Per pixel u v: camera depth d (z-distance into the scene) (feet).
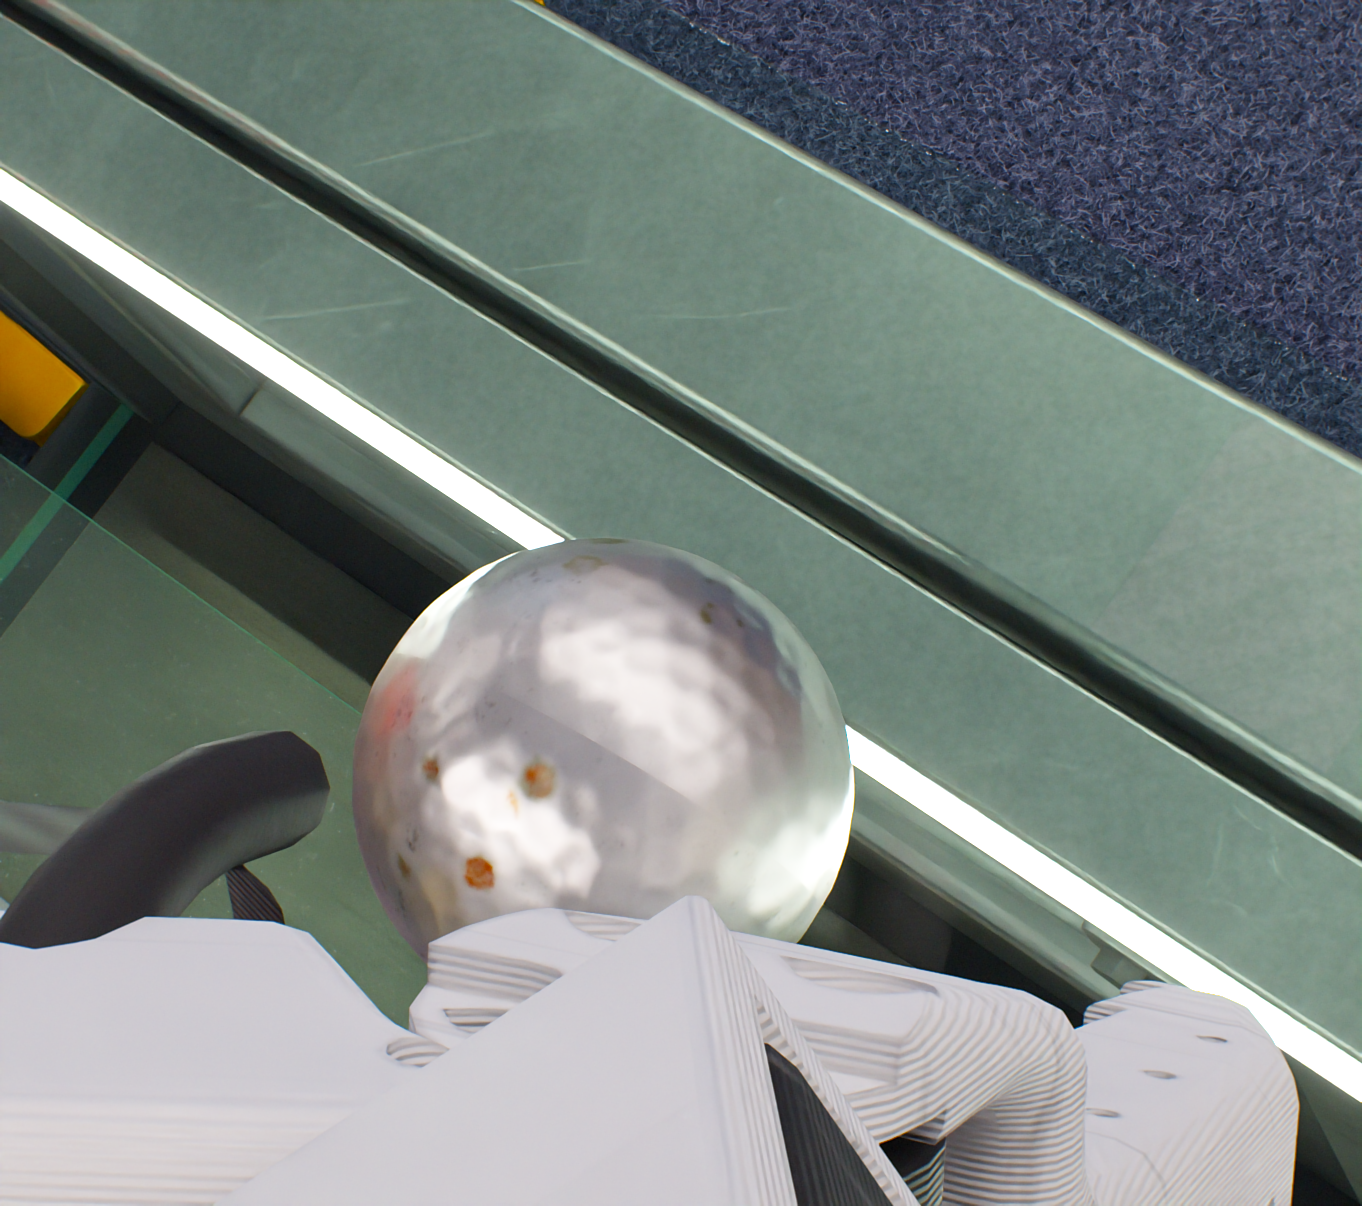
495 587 0.791
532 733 0.757
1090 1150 0.439
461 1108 0.255
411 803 0.773
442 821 0.766
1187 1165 0.458
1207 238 4.443
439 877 0.771
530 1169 0.227
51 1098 0.298
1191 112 4.522
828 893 0.817
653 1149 0.214
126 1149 0.294
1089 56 4.605
